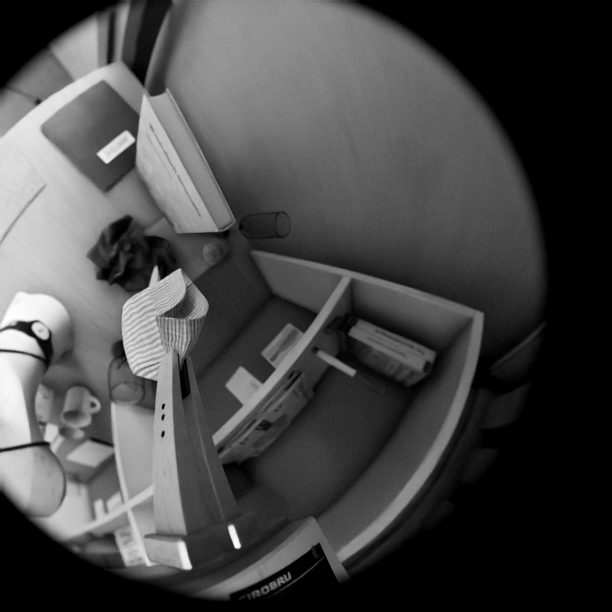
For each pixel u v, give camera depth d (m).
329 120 0.186
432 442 0.084
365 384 0.194
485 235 0.106
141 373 0.109
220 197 0.192
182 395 0.088
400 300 0.227
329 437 0.281
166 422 0.065
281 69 0.150
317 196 0.333
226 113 0.288
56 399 0.301
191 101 0.299
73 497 0.267
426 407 0.151
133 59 0.152
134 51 0.132
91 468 0.398
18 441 0.060
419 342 0.240
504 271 0.094
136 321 0.129
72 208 0.248
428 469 0.066
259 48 0.129
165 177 0.208
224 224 0.207
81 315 0.319
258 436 0.255
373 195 0.236
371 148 0.178
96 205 0.277
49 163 0.184
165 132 0.130
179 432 0.060
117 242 0.313
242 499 0.250
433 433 0.093
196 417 0.074
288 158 0.303
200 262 0.464
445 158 0.102
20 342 0.143
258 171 0.391
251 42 0.122
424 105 0.076
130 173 0.295
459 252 0.160
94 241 0.298
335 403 0.327
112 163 0.259
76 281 0.296
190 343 0.108
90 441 0.380
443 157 0.104
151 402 0.504
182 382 0.095
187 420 0.076
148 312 0.131
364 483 0.154
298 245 0.522
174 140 0.140
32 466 0.054
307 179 0.316
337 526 0.094
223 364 0.575
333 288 0.361
